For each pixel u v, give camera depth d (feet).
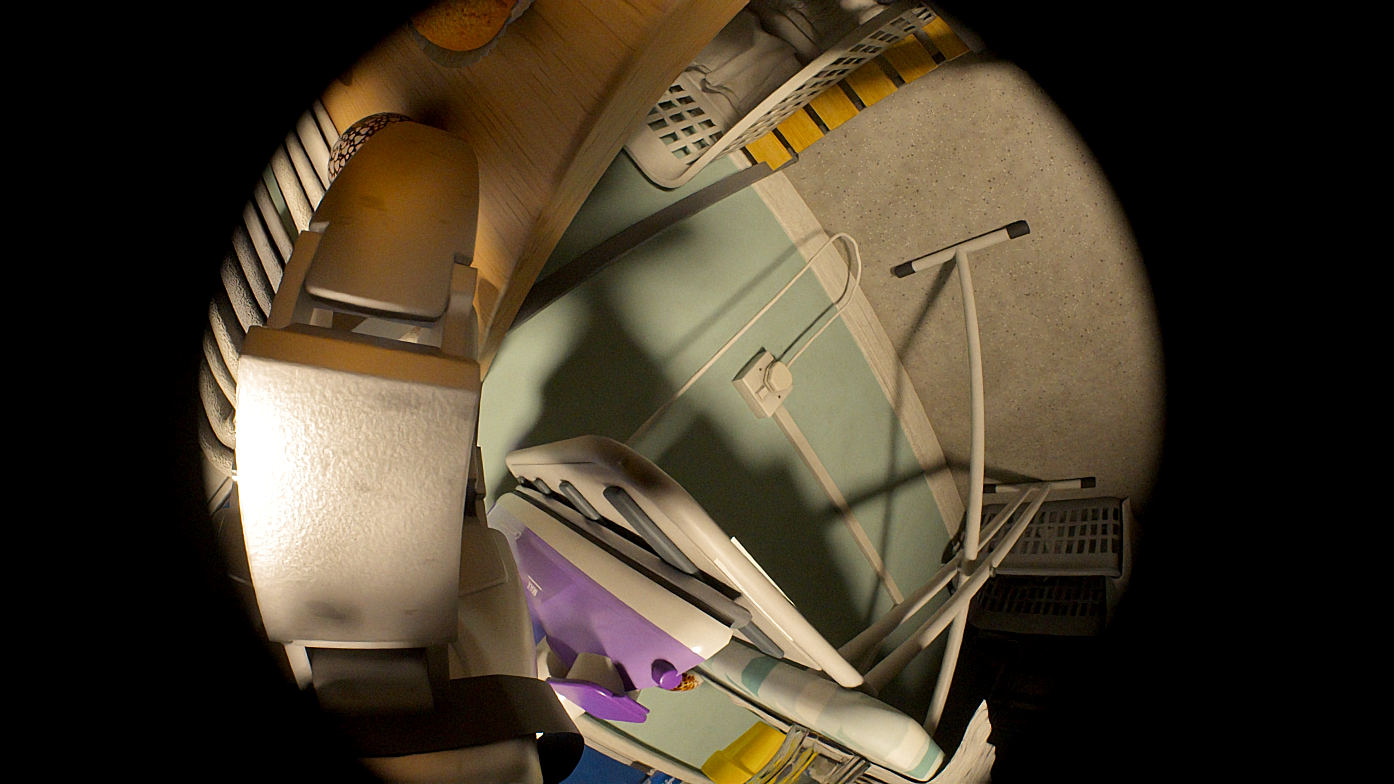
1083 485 2.538
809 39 1.662
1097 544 2.221
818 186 2.797
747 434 2.416
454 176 0.169
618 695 0.459
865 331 3.127
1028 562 2.701
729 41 1.888
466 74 0.287
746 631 0.616
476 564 0.288
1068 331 2.109
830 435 2.805
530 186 0.358
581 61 0.221
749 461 2.401
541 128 0.293
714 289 2.424
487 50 0.206
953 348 2.931
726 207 2.576
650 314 2.177
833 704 0.545
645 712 0.463
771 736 1.278
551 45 0.221
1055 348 2.260
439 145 0.171
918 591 1.731
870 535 2.954
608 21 0.186
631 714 0.475
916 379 3.380
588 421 1.935
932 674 3.492
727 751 1.287
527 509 0.935
